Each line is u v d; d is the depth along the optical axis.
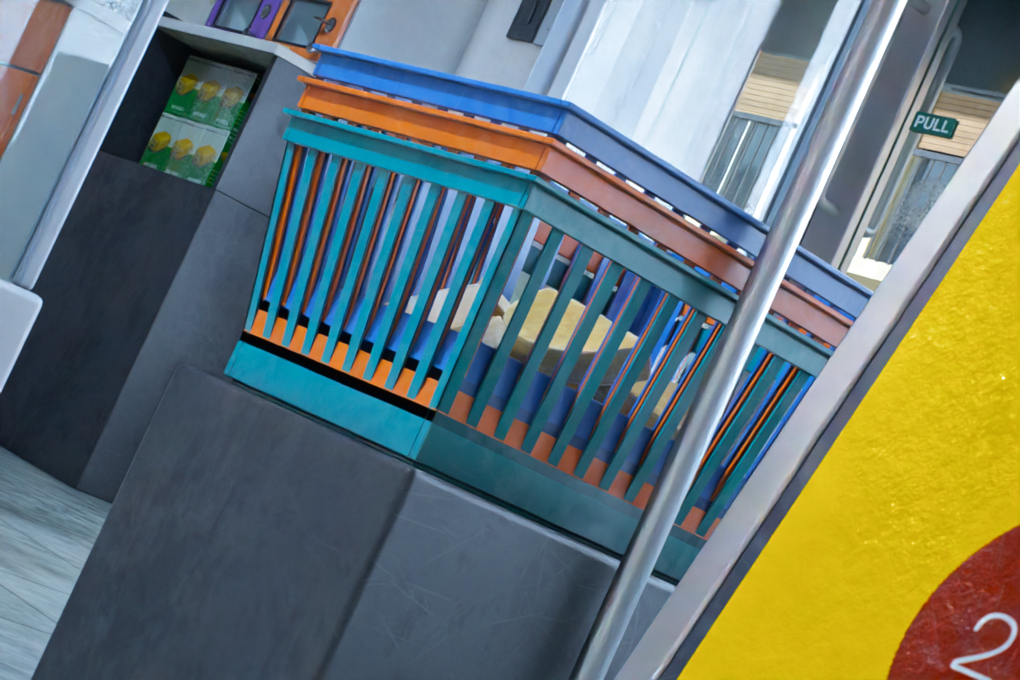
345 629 1.479
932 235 1.203
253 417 1.622
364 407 1.581
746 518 1.161
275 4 4.748
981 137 1.225
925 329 1.169
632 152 1.550
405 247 1.794
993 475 1.089
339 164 1.673
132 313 4.490
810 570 1.119
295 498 1.556
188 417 1.677
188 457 1.659
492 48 4.675
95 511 4.109
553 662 1.593
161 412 1.703
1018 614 1.034
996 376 1.124
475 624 1.543
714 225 1.608
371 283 1.611
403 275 1.586
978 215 1.195
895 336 1.179
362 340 1.607
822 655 1.084
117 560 1.672
